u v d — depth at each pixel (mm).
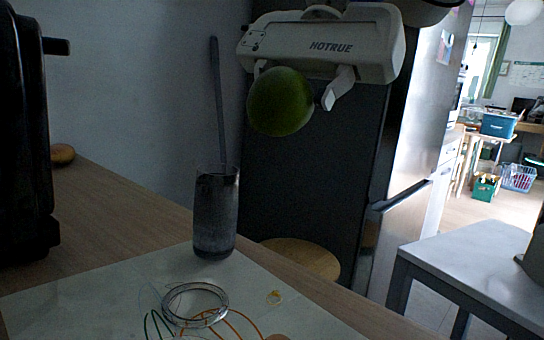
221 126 1304
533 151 6323
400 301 702
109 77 1019
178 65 1190
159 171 1237
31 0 834
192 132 1307
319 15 407
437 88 1282
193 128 1306
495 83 6409
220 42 1304
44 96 436
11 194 421
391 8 359
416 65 1047
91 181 797
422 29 1012
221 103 1295
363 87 1133
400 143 1114
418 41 1013
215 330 401
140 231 602
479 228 827
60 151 843
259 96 353
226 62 1351
